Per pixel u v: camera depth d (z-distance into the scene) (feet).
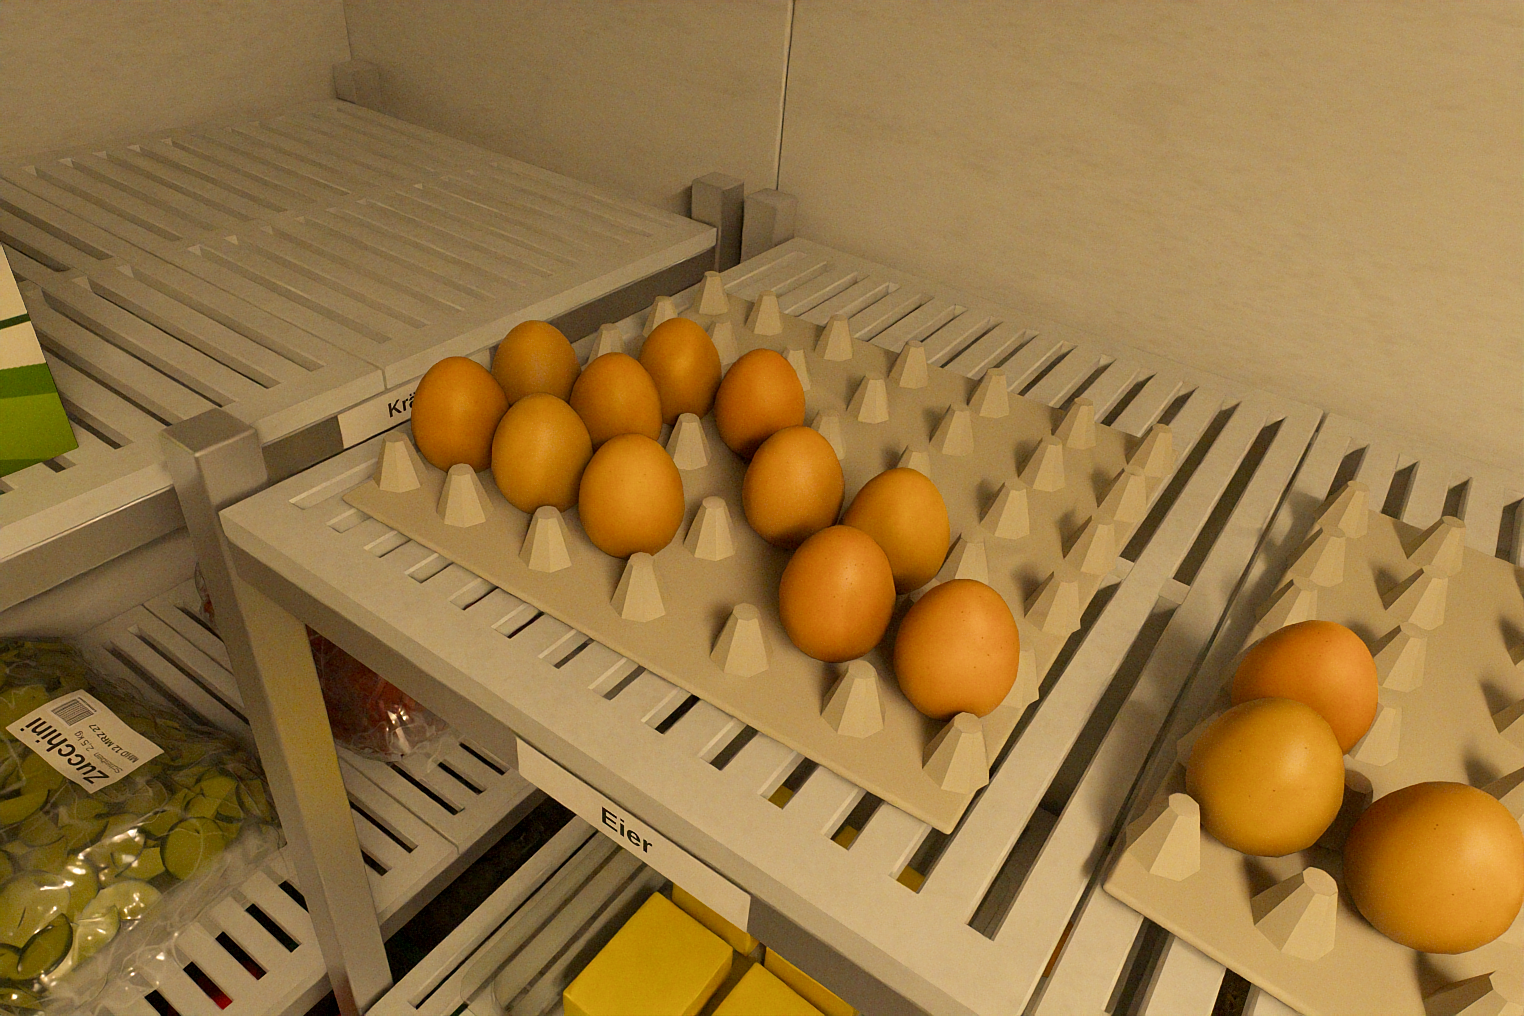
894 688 1.259
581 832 2.787
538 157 3.070
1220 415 2.076
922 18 2.214
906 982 1.019
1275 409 2.018
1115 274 2.222
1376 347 1.993
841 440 1.666
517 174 2.827
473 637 1.329
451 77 3.130
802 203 2.603
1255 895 1.059
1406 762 1.227
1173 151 2.044
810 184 2.564
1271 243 2.017
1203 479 1.785
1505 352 1.875
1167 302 2.185
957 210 2.367
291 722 1.803
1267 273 2.045
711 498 1.428
